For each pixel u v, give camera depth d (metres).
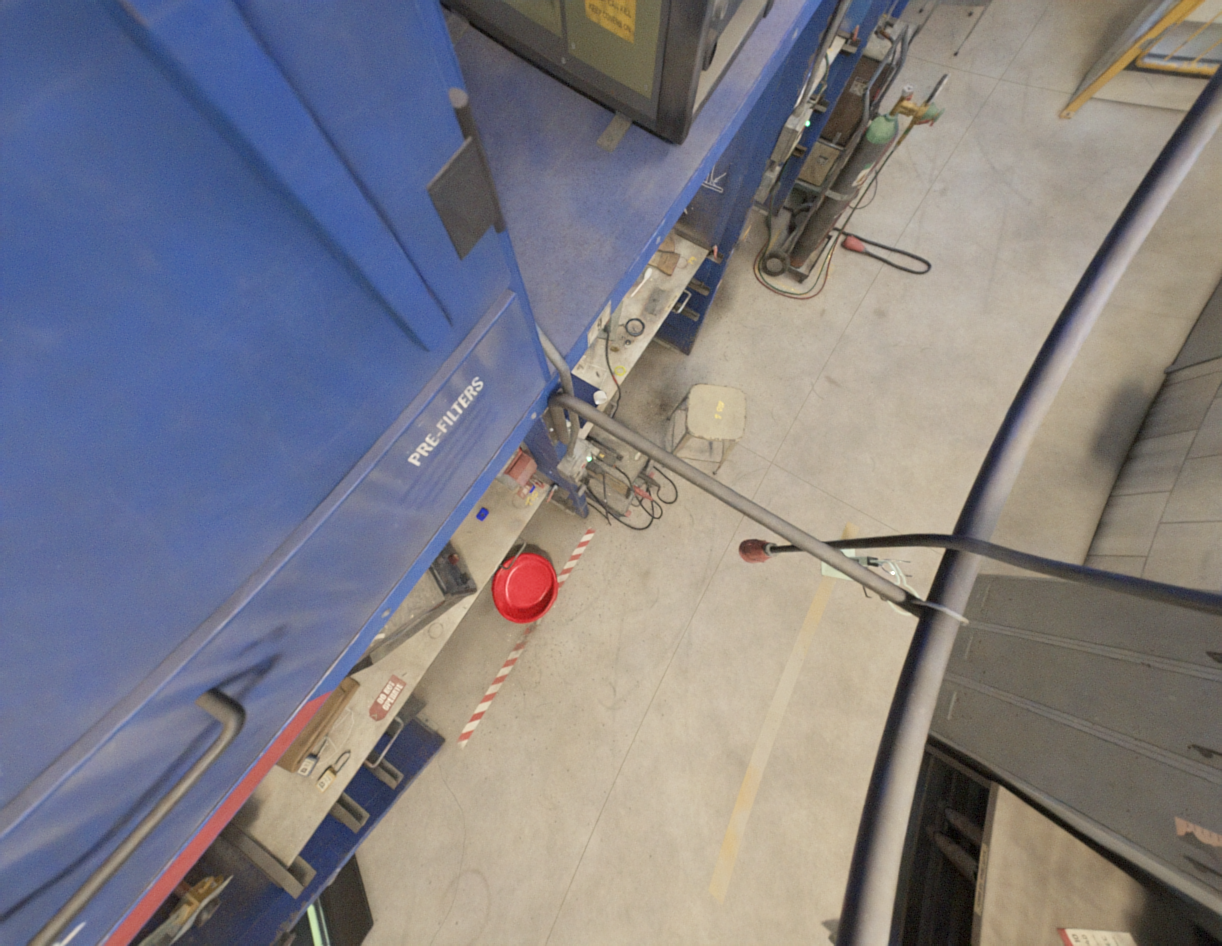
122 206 0.178
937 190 3.201
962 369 2.792
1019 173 3.219
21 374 0.183
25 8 0.152
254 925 1.197
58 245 0.173
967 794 2.020
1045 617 1.943
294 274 0.233
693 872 2.027
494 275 0.379
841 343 2.853
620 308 1.852
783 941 1.983
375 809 1.606
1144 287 2.940
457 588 1.364
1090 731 1.658
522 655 2.263
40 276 0.174
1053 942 1.648
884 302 2.944
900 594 0.560
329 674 0.565
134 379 0.206
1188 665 1.572
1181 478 2.366
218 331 0.219
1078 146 3.261
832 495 2.541
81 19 0.159
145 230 0.185
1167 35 3.227
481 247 0.345
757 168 1.563
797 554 2.434
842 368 2.797
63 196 0.169
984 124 3.347
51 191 0.167
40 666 0.253
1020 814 1.730
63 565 0.230
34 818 0.314
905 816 0.467
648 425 2.668
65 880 0.374
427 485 0.474
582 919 1.985
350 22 0.209
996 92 3.420
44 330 0.181
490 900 2.000
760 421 2.682
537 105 0.861
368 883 2.023
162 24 0.154
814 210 2.770
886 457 2.615
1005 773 1.789
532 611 2.317
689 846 2.050
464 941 1.971
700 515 2.496
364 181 0.241
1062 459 2.618
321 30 0.202
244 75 0.171
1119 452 2.632
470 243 0.329
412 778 1.817
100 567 0.242
